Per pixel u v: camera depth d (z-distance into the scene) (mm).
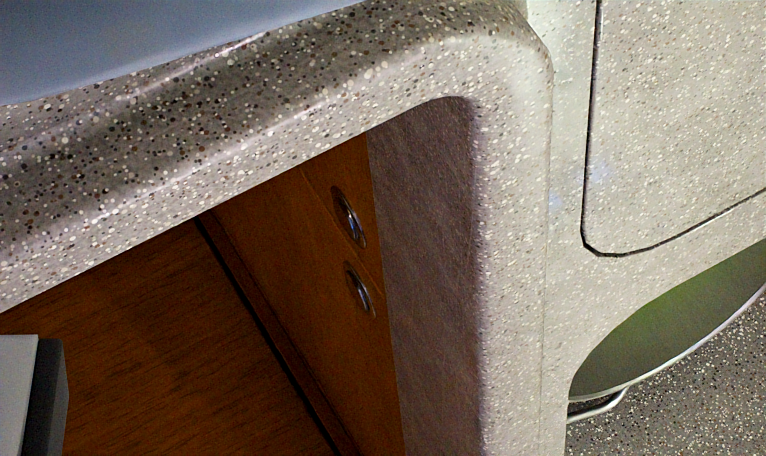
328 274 1104
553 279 810
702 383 1314
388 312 903
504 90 596
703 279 1296
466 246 695
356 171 888
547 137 637
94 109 542
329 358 1265
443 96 581
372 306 1015
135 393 1394
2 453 136
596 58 676
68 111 536
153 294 1438
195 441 1371
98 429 1380
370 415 1218
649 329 1300
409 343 891
